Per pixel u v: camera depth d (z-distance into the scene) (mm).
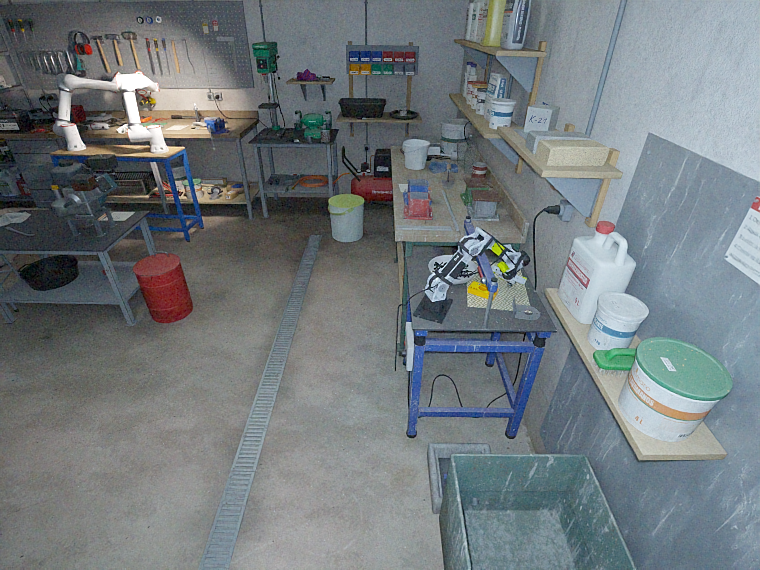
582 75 1581
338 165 4605
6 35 3879
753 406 821
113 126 3964
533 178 2099
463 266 1653
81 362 2492
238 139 3809
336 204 3714
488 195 2292
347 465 1948
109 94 4192
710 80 948
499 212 2402
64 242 2511
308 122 3965
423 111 4273
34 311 2915
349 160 4572
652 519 1123
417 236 2142
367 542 1658
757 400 812
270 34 3887
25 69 4011
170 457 1965
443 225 2240
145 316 2887
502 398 2305
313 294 3144
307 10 3776
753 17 828
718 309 917
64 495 1790
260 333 2751
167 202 4171
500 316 1725
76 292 2780
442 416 1998
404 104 4236
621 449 1283
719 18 918
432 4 3741
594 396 1457
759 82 818
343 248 3770
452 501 1398
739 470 849
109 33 3839
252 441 2050
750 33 837
